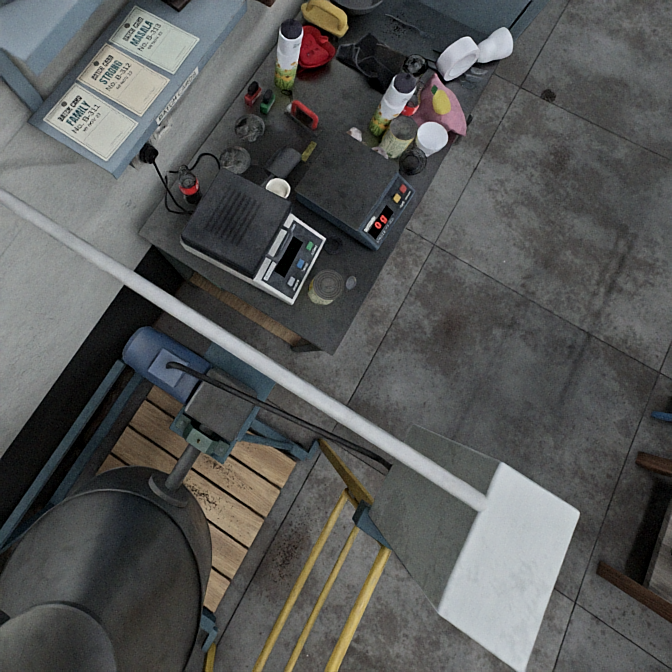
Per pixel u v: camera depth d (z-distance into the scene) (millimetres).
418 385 1804
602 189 2028
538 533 508
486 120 2102
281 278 997
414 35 1236
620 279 1928
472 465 574
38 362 1042
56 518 836
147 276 1428
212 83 1057
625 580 1557
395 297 1889
